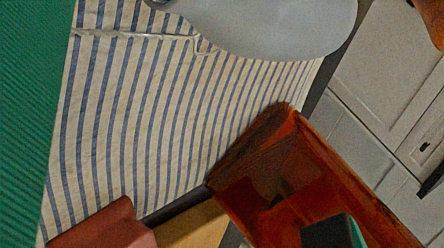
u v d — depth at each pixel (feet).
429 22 0.855
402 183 9.593
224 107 1.142
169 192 1.248
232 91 1.116
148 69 0.858
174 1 0.593
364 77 6.650
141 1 0.736
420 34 5.942
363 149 9.979
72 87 0.760
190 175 1.264
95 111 0.838
